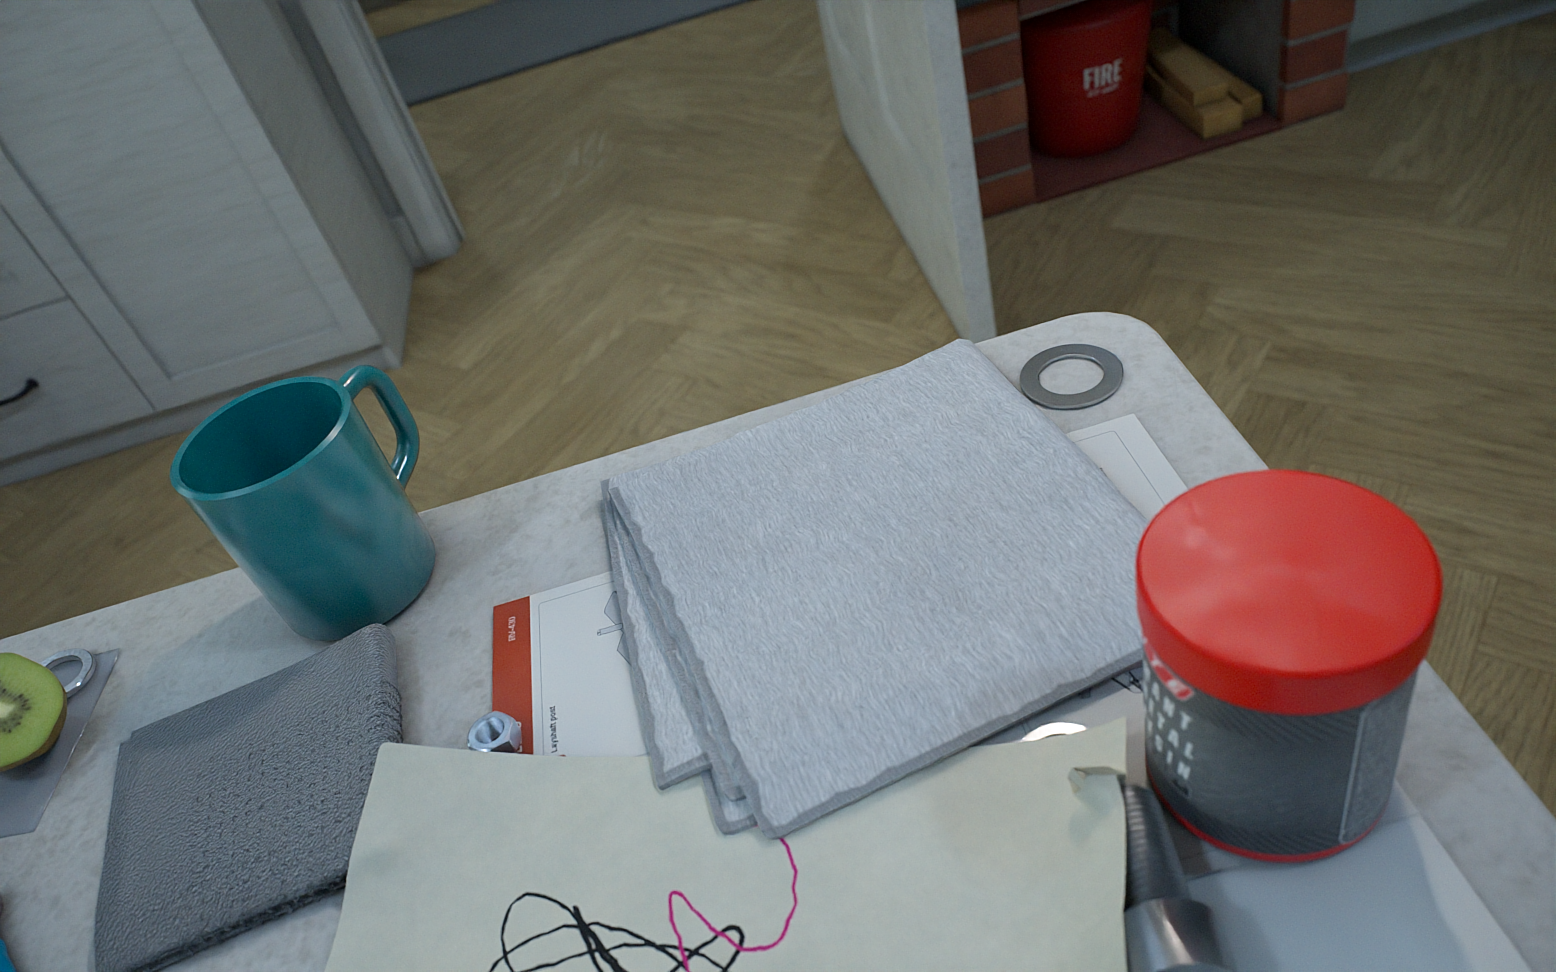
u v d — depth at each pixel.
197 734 0.486
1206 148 2.050
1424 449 1.435
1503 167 1.821
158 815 0.457
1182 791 0.348
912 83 1.647
